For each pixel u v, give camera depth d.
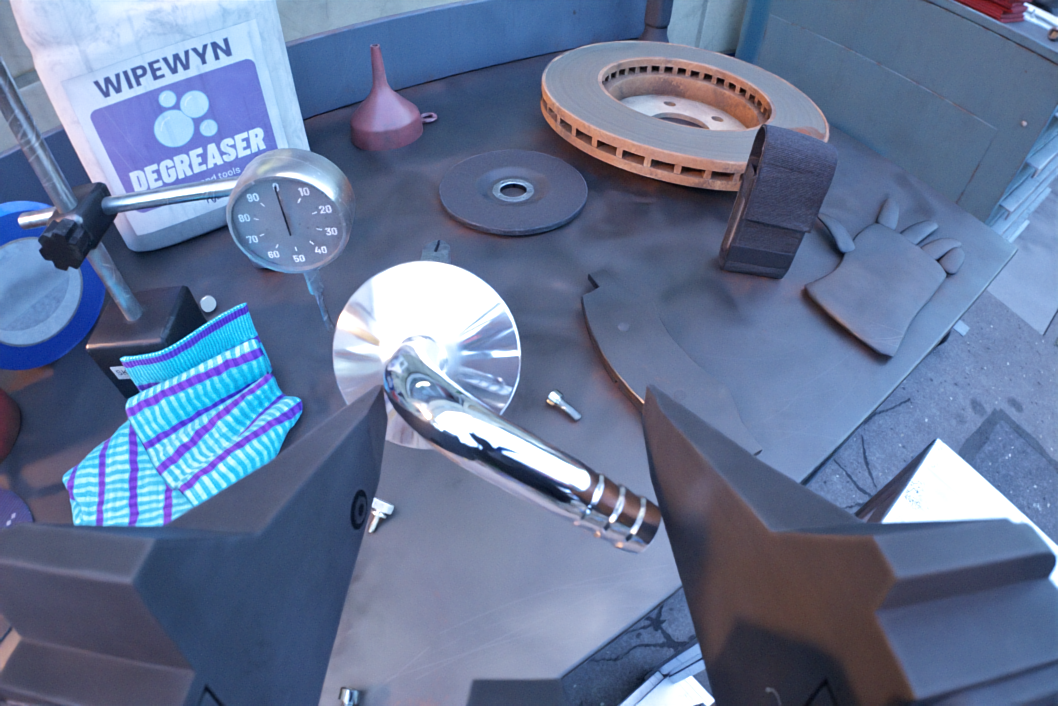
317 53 0.508
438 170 0.484
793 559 0.068
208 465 0.263
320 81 0.532
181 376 0.290
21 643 0.053
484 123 0.544
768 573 0.074
